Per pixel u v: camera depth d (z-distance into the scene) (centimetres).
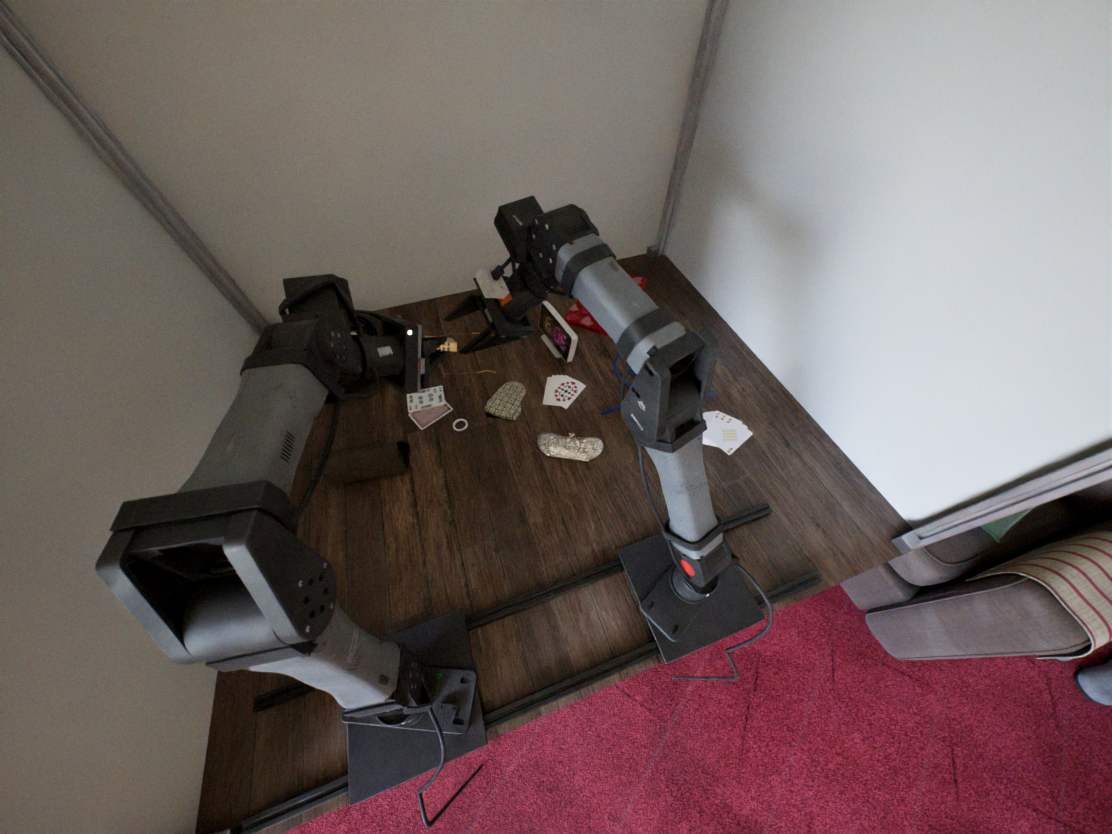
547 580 67.3
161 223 75.8
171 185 74.0
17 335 45.8
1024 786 107.5
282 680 58.8
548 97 83.5
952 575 100.5
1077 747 112.4
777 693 119.8
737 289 99.1
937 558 102.0
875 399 72.6
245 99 68.4
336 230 89.9
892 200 61.0
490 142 86.5
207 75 64.7
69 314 52.7
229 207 79.7
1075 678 121.3
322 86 70.4
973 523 60.2
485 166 89.9
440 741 47.9
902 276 62.6
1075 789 107.2
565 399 90.6
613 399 90.8
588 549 70.4
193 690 54.7
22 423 43.7
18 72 55.6
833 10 61.4
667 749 112.0
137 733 46.2
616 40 79.7
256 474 27.3
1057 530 107.6
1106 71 39.8
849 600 135.3
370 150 80.2
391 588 66.5
